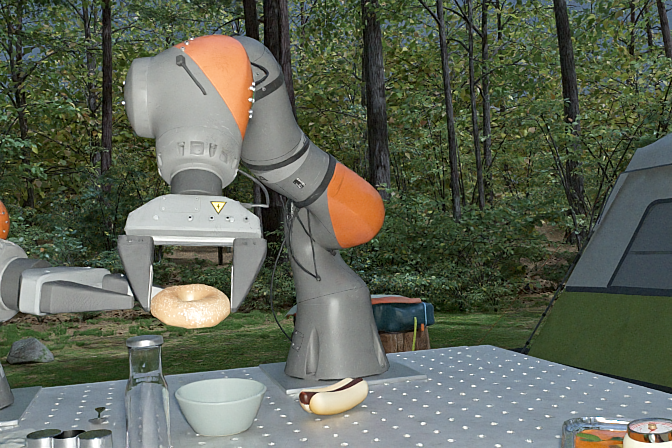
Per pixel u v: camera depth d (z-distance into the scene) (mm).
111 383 1509
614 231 5285
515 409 1131
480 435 996
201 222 744
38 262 743
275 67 1219
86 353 7398
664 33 44212
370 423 1085
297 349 1450
